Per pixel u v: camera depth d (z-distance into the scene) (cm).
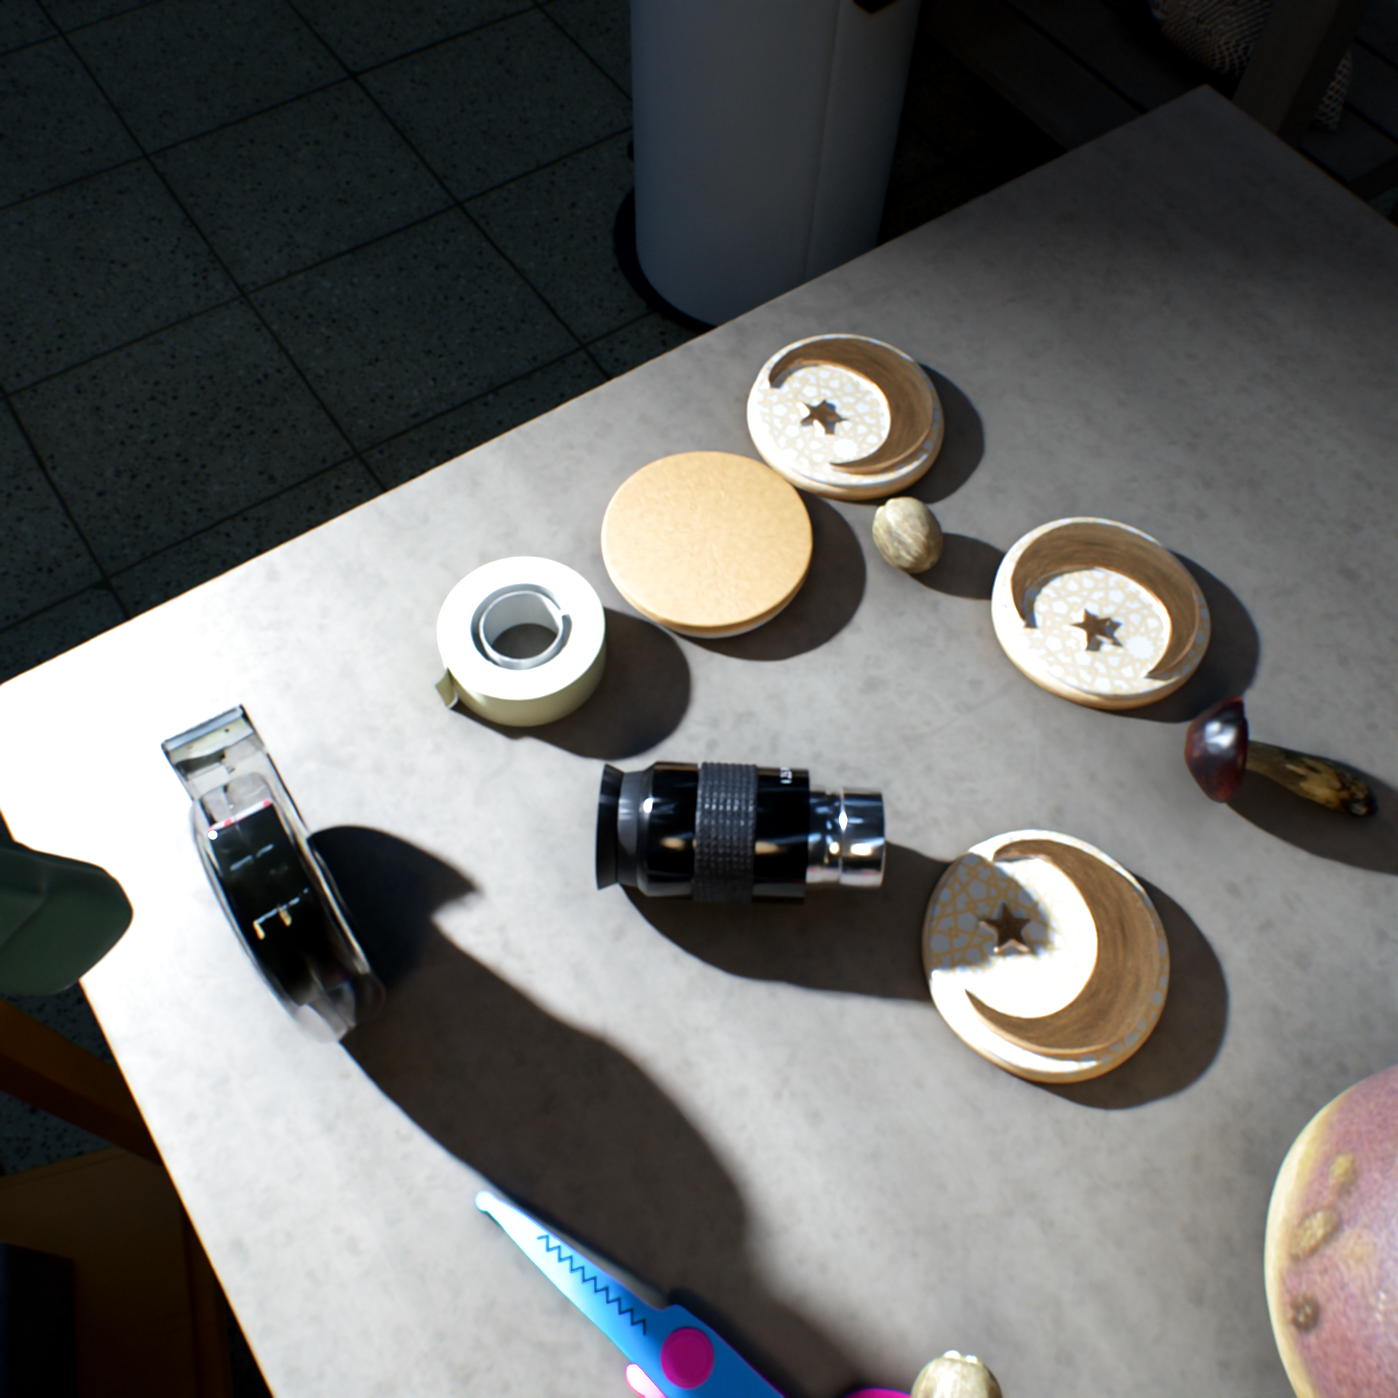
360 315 154.2
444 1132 35.9
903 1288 34.3
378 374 149.7
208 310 153.8
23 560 135.4
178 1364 80.0
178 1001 37.5
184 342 151.2
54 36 178.2
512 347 152.4
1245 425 49.7
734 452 48.2
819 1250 34.7
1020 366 50.8
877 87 128.8
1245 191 56.4
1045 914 38.6
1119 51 142.0
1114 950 37.8
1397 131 136.7
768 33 119.5
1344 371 51.2
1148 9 146.0
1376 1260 27.9
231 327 152.6
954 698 43.3
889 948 38.9
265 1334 33.3
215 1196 34.9
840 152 132.8
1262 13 136.5
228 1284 33.8
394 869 39.7
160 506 139.4
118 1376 79.6
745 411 49.2
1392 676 44.2
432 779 41.2
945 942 38.1
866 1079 37.0
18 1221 83.8
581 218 163.7
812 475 46.6
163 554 136.3
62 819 40.1
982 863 39.3
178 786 40.8
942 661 44.0
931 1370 31.5
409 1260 34.2
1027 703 43.3
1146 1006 37.0
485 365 150.9
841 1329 33.7
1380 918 39.9
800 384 48.7
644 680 43.3
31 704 42.1
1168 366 51.1
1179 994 38.5
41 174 164.5
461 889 39.4
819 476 46.6
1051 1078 36.6
